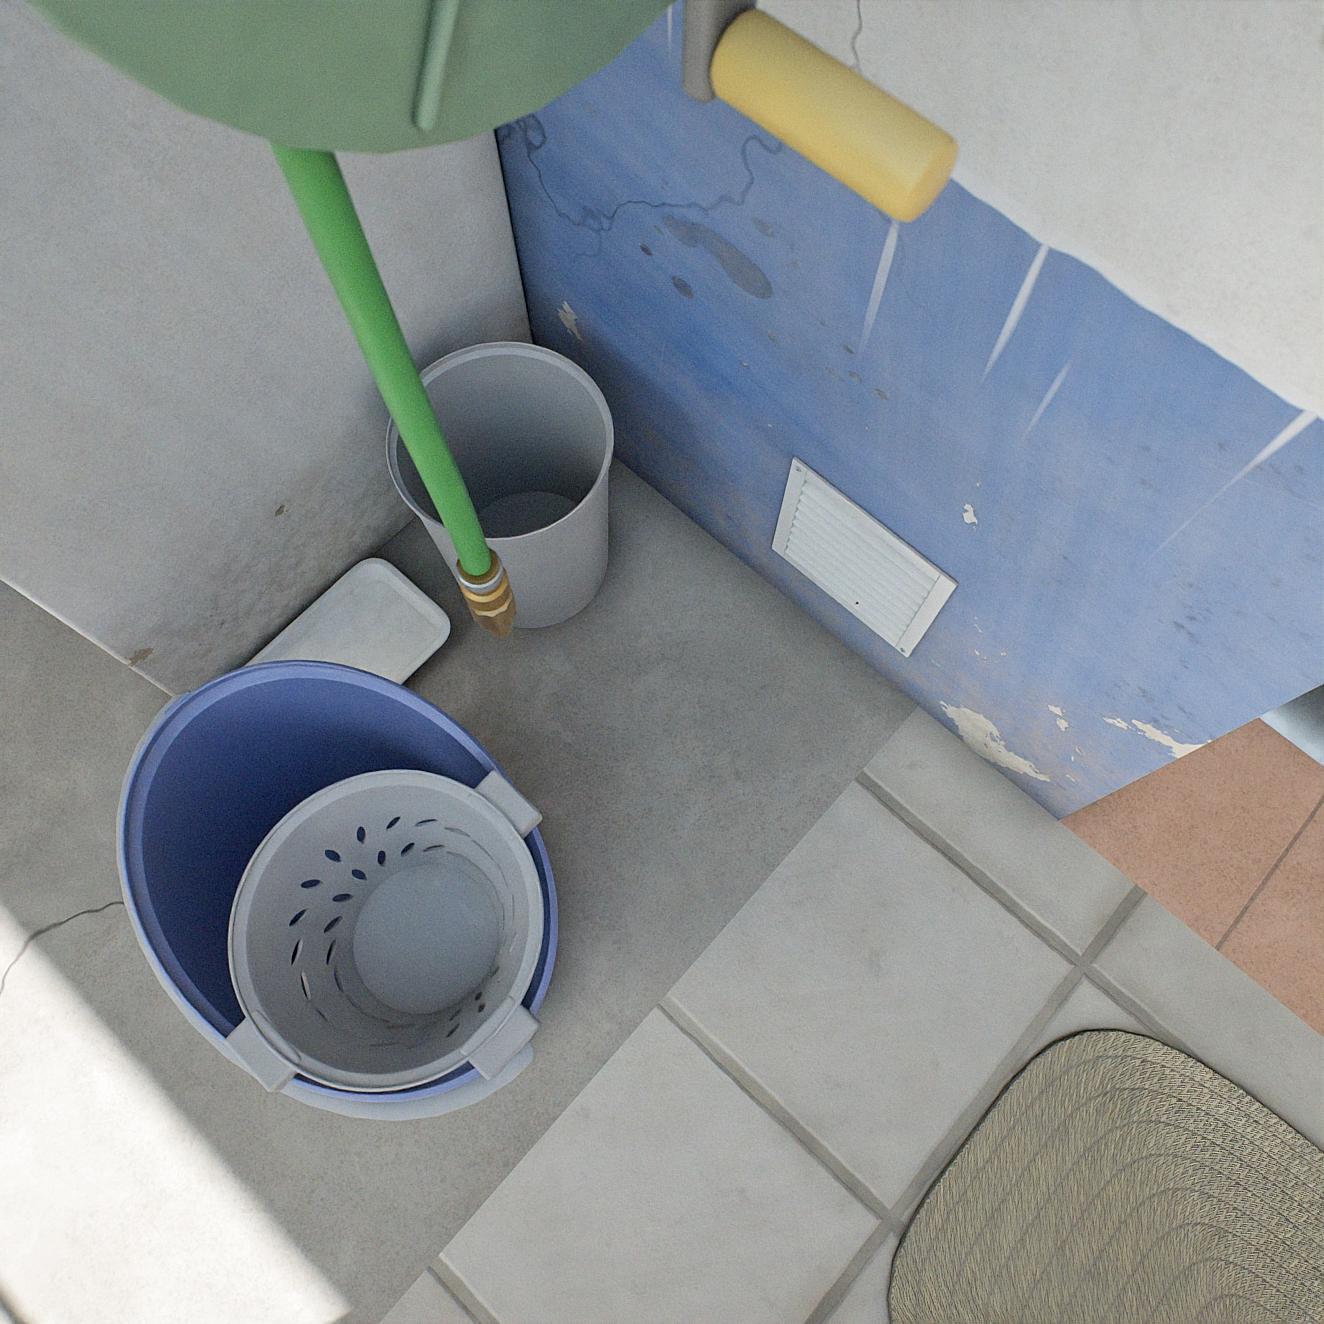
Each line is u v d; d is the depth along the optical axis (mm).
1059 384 609
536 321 1070
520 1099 965
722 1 288
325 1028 756
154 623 929
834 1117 961
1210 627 671
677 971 1003
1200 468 579
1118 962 1009
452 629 1119
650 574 1142
